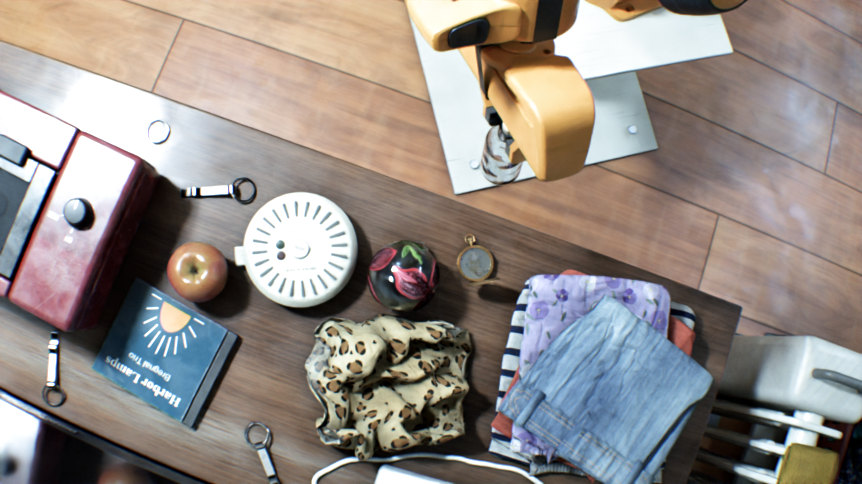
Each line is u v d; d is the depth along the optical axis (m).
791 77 1.670
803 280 1.609
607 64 1.082
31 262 0.773
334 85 1.569
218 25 1.564
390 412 0.845
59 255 0.777
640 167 1.605
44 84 0.902
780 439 1.468
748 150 1.635
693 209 1.605
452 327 0.865
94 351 0.868
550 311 0.864
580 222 1.578
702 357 0.932
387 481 0.850
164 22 1.555
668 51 1.094
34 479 0.371
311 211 0.873
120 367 0.859
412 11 0.560
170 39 1.551
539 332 0.861
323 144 1.552
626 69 1.084
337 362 0.854
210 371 0.869
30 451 0.413
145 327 0.868
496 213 1.565
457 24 0.536
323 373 0.862
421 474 0.885
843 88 1.683
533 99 0.562
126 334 0.864
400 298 0.839
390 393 0.859
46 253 0.776
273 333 0.891
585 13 1.089
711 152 1.625
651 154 1.611
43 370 0.858
